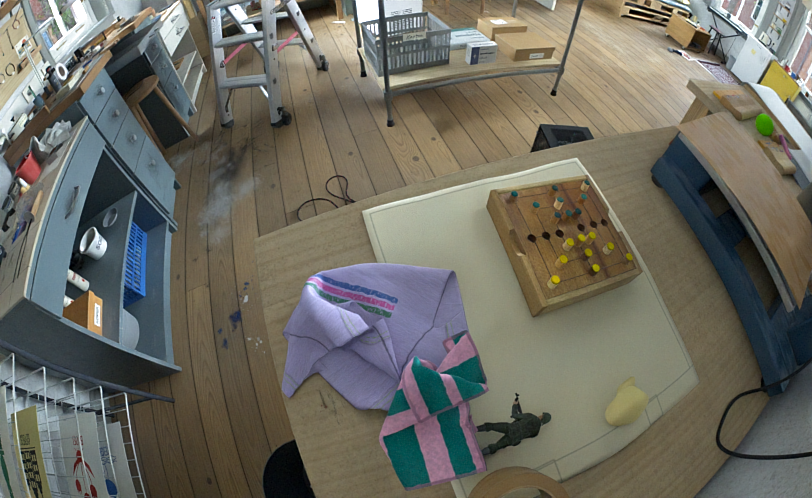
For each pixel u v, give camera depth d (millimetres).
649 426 296
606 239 372
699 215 384
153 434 928
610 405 292
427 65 1525
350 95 1780
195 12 1941
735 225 374
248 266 1274
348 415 320
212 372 1069
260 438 969
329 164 1516
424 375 300
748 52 2155
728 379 309
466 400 314
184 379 1048
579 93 1836
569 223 382
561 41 2231
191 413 989
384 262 399
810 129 578
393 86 1455
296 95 1813
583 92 1846
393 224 423
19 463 244
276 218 1380
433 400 311
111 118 834
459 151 1543
